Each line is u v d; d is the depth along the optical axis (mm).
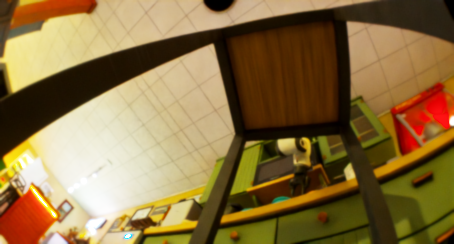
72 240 4208
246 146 2324
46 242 2579
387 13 187
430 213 378
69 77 149
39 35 2452
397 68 1445
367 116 1353
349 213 618
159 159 2850
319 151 1610
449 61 1150
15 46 2782
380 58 1470
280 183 1341
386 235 252
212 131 2358
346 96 540
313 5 1466
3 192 1996
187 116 2359
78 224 4558
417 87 1434
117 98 2545
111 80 195
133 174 3229
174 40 318
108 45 2200
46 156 4213
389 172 593
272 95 644
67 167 4005
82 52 2359
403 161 574
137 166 3088
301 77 589
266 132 675
